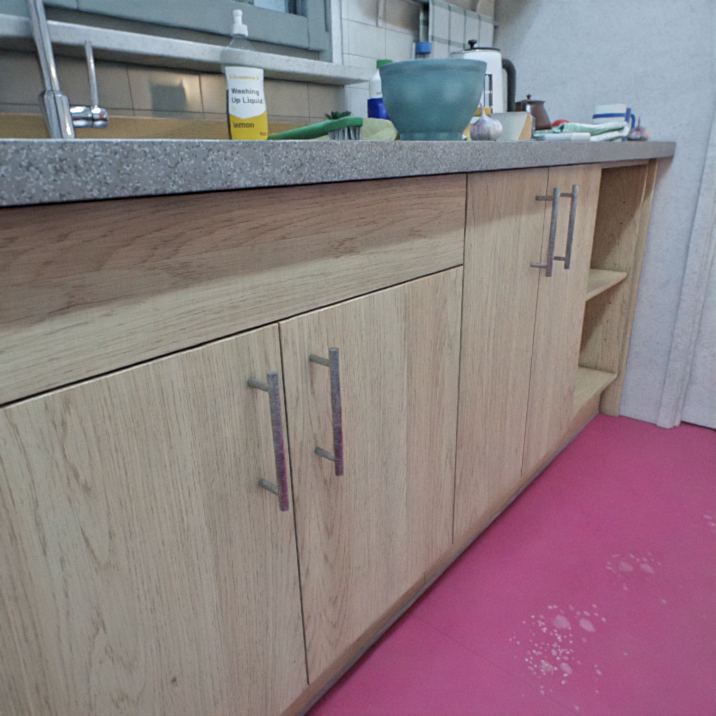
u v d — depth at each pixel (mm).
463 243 875
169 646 586
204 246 516
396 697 948
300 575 735
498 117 1003
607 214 1733
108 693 539
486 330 1002
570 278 1276
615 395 1899
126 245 459
